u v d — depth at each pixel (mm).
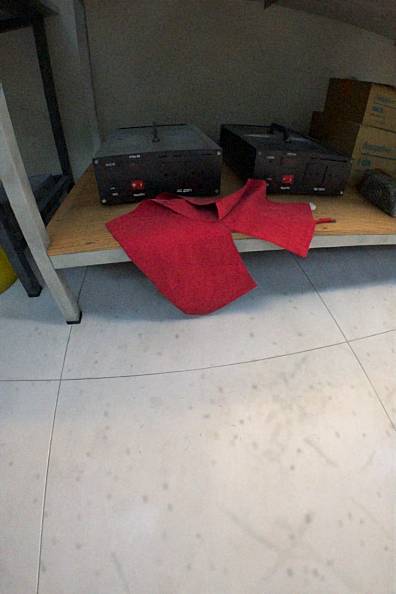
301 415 383
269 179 511
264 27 629
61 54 598
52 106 653
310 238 438
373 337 500
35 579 188
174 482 307
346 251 749
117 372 439
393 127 577
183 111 809
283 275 652
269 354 476
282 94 800
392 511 251
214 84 755
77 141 811
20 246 498
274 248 460
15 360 438
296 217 454
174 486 302
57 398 391
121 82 704
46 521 246
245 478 312
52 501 267
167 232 409
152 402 401
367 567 203
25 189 315
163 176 473
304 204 501
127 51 637
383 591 177
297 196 561
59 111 723
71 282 616
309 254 727
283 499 286
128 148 482
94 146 776
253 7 581
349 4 416
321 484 297
